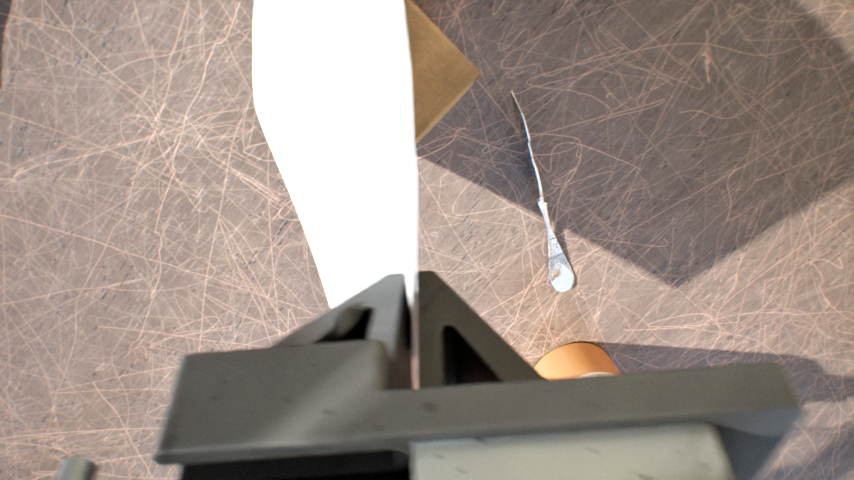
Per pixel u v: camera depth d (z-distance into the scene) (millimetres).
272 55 328
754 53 451
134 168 419
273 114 349
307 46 276
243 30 388
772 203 519
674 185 495
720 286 554
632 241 515
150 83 395
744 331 586
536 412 84
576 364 531
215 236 453
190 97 403
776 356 610
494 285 514
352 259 249
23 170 408
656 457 81
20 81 382
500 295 520
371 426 84
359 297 127
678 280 543
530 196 479
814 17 445
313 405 87
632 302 547
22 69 379
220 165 428
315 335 112
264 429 85
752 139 486
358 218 224
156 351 492
